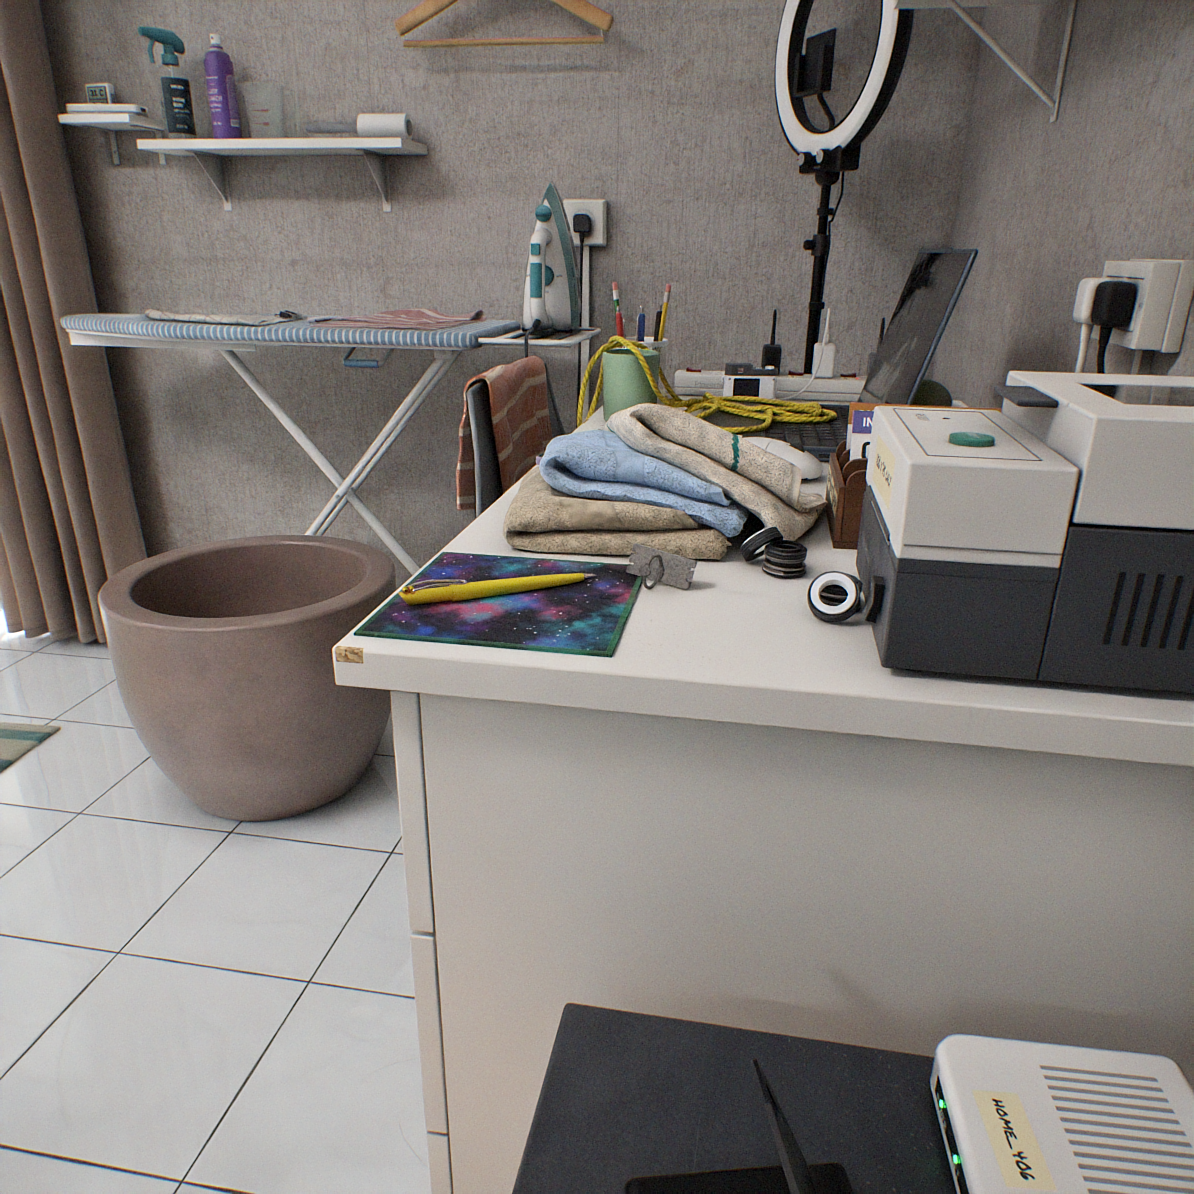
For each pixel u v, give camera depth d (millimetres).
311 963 1316
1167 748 466
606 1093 485
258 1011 1233
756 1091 488
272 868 1516
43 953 1329
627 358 1182
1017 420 573
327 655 1503
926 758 505
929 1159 452
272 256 2076
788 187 1838
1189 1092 450
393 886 1477
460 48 1854
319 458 1947
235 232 2071
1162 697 486
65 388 2105
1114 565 463
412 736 563
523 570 660
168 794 1716
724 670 511
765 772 526
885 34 1393
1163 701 482
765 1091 383
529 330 1655
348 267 2054
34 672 2194
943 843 522
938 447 493
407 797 581
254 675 1449
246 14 1903
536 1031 630
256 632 1425
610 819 557
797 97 1660
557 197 1737
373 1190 1001
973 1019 562
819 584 580
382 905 1434
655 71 1806
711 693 501
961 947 545
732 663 520
